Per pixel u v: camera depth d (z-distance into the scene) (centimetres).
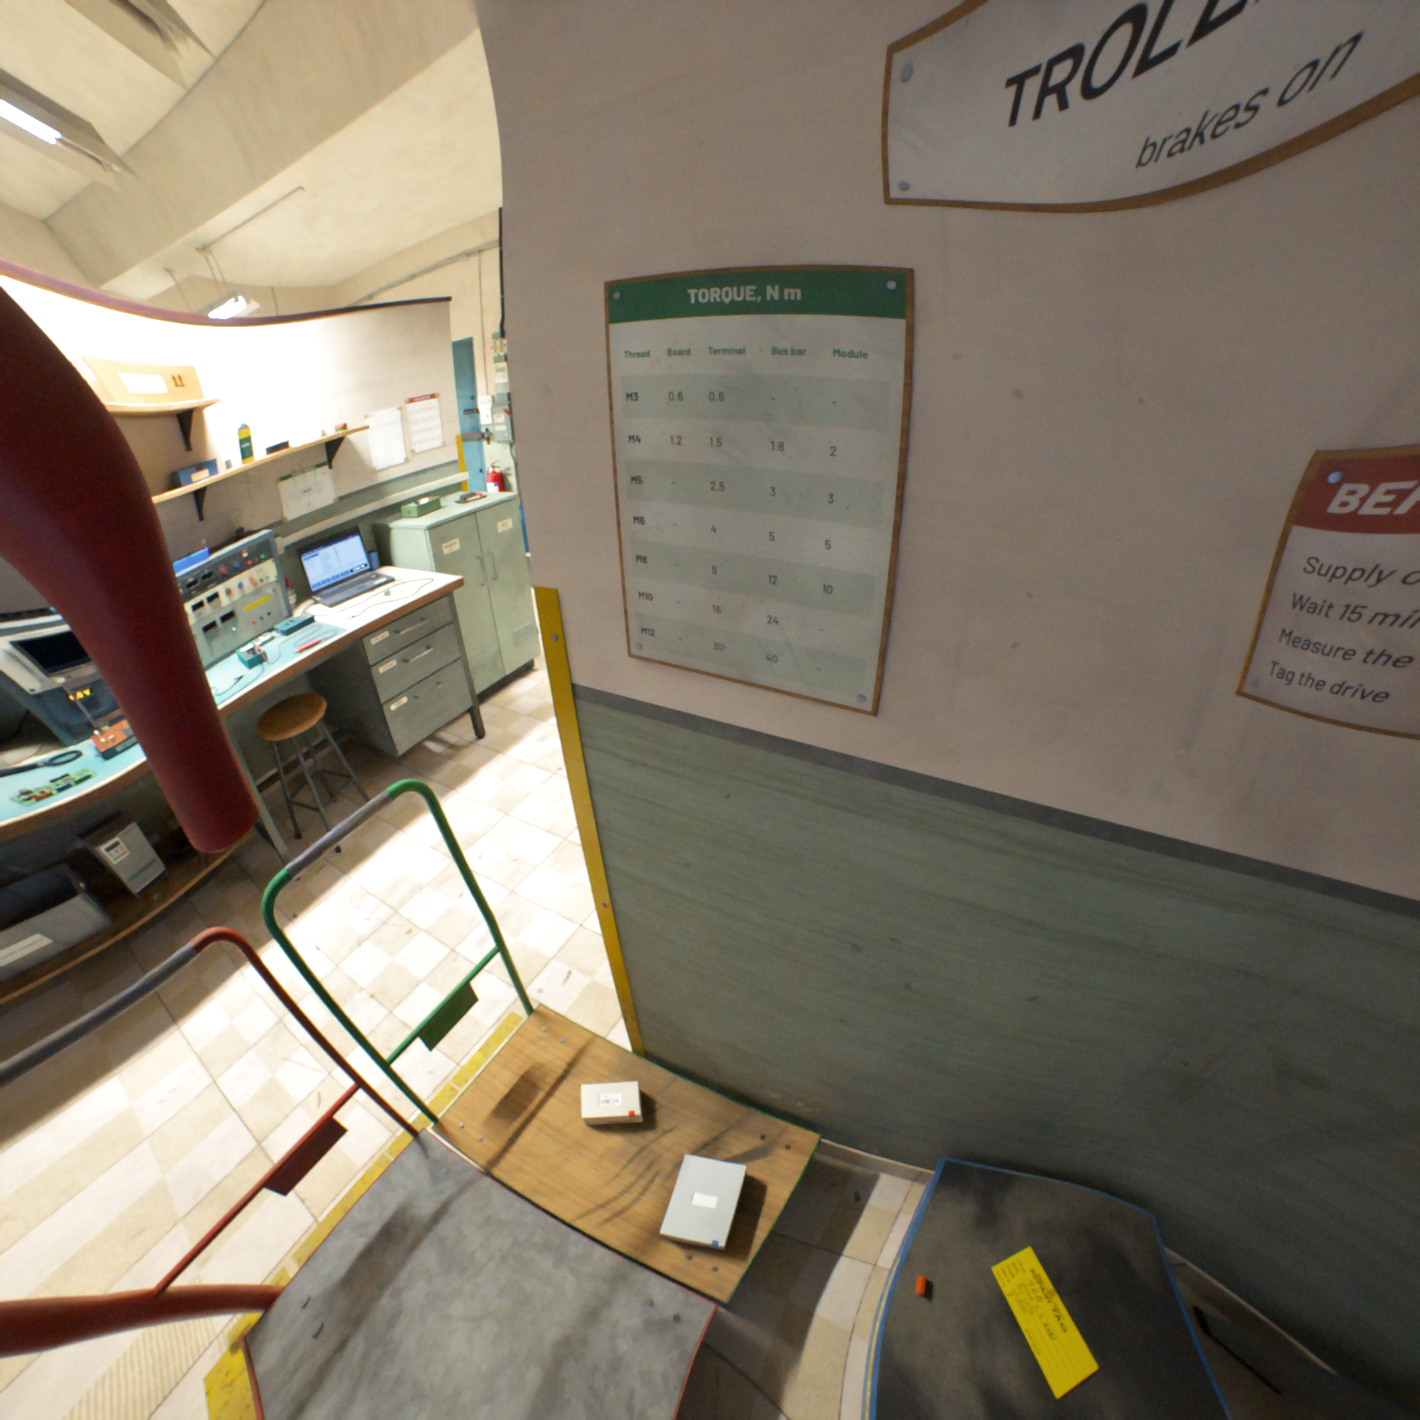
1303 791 42.0
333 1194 105.0
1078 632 49.2
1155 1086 68.3
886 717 62.9
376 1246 85.7
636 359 55.4
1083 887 60.6
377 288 500.0
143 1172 108.1
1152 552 42.4
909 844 69.4
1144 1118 72.6
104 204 310.4
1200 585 41.1
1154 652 46.1
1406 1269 63.2
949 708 59.0
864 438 49.8
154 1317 66.8
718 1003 107.3
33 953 135.0
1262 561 36.7
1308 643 36.6
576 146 44.5
